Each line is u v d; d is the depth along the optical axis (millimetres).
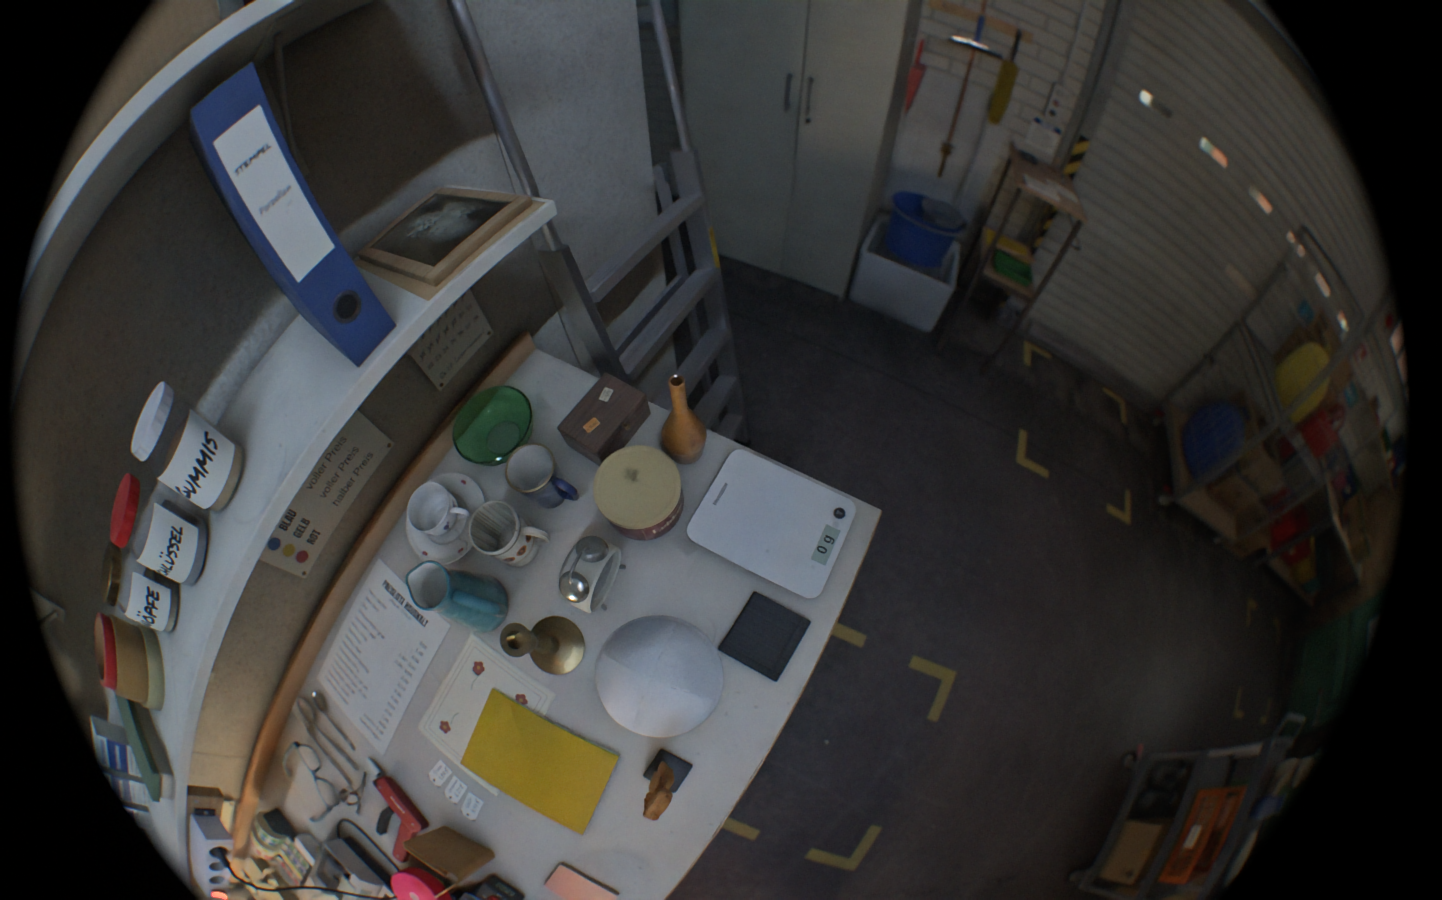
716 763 456
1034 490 1564
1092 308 1682
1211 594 1108
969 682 1187
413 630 536
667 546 622
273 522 237
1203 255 984
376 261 373
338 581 524
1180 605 1142
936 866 796
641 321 978
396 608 552
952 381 1876
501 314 729
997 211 1712
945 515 1535
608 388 696
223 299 252
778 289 2197
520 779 422
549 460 632
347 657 494
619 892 336
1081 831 693
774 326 2055
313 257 219
